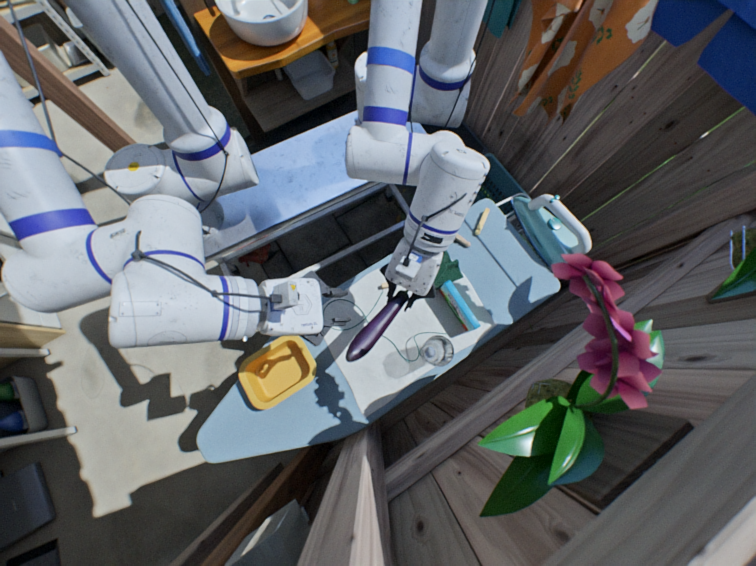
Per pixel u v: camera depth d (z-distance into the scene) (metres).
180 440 1.553
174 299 0.375
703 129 0.899
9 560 1.399
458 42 0.732
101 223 1.879
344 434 0.779
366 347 0.637
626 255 1.238
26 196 0.384
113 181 0.760
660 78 0.921
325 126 1.161
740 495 0.218
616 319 0.293
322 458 1.342
